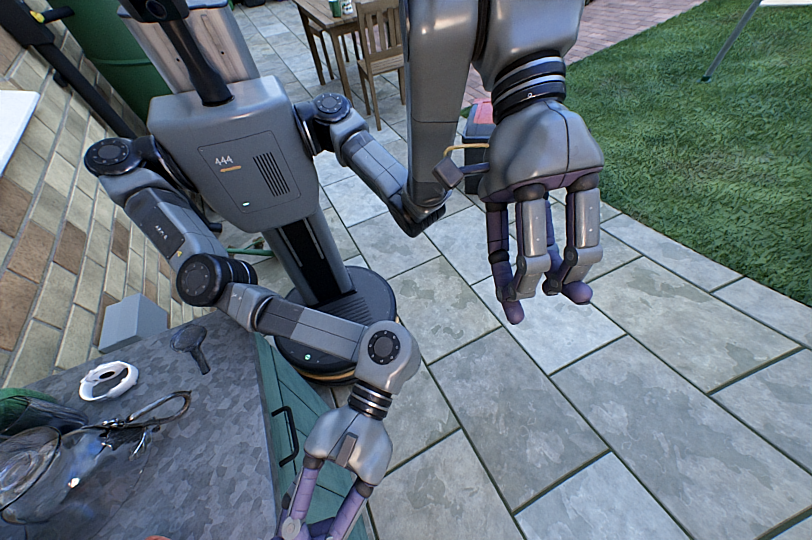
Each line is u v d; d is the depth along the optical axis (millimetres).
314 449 386
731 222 1871
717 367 1405
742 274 1675
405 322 1694
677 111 2628
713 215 1921
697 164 2198
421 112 336
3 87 1296
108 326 1044
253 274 678
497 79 286
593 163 250
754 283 1631
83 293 1048
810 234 1770
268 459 533
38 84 1439
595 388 1386
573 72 3310
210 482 525
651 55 3274
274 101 718
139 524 508
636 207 2036
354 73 4151
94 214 1292
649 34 3562
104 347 996
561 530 1126
